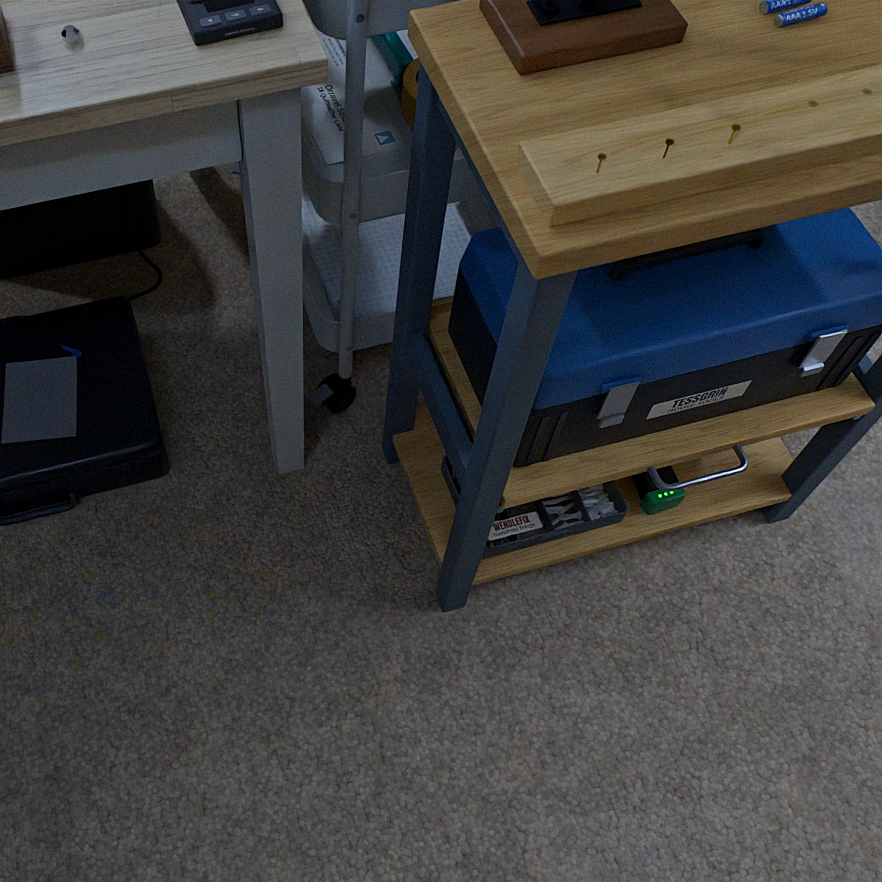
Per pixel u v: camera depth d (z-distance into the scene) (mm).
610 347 955
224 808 1202
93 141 869
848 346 1046
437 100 884
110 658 1306
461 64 807
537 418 990
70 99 794
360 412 1506
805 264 1006
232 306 1622
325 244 1559
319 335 1435
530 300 761
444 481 1339
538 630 1315
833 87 749
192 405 1519
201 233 1710
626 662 1289
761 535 1383
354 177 1120
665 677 1278
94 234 1624
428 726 1250
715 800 1196
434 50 817
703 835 1175
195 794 1212
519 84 793
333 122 1314
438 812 1195
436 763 1226
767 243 1022
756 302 981
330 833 1185
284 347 1181
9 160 861
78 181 902
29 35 838
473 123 769
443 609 1320
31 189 895
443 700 1268
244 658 1303
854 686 1267
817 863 1156
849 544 1373
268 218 986
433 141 925
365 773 1221
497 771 1219
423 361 1159
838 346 1039
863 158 740
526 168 722
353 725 1253
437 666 1292
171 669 1296
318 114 1323
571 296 990
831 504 1407
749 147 716
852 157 737
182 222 1725
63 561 1383
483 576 1264
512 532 1257
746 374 1036
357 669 1292
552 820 1188
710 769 1215
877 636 1302
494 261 1017
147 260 1632
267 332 1147
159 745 1244
